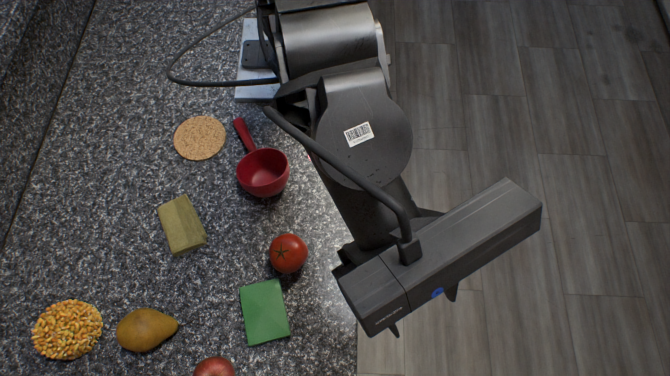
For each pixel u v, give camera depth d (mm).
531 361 1506
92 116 842
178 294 698
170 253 727
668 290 1617
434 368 1494
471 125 1920
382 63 316
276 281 690
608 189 1793
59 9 854
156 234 741
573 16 2209
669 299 1603
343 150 242
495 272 1639
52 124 833
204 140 815
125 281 706
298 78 301
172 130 830
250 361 657
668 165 1844
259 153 774
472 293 1605
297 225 751
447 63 2069
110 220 751
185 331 674
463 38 2138
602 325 1560
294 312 688
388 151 245
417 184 1794
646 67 2072
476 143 1881
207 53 913
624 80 2037
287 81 309
